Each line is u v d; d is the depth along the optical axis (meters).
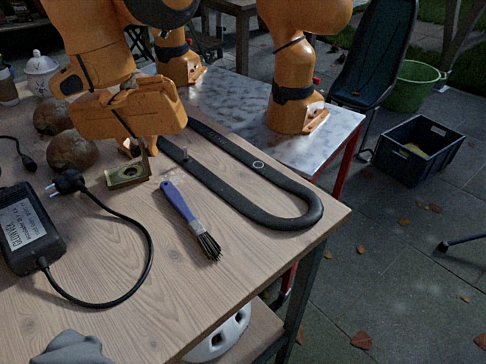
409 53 3.191
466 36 2.430
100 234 0.534
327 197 0.592
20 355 0.398
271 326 0.926
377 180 1.904
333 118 1.051
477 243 1.570
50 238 0.474
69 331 0.404
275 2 0.789
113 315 0.434
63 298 0.452
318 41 3.520
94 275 0.478
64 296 0.445
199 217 0.559
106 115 0.533
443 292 1.385
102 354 0.398
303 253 0.520
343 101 1.959
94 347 0.392
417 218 1.690
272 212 0.566
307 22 0.768
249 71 2.985
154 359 0.394
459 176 1.925
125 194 0.601
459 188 1.853
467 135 2.232
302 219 0.529
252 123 1.034
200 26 3.903
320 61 3.136
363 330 1.273
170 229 0.540
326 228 0.539
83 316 0.433
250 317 0.938
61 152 0.617
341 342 1.242
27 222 0.495
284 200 0.587
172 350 0.401
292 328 0.876
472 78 2.801
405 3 1.761
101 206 0.561
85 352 0.377
